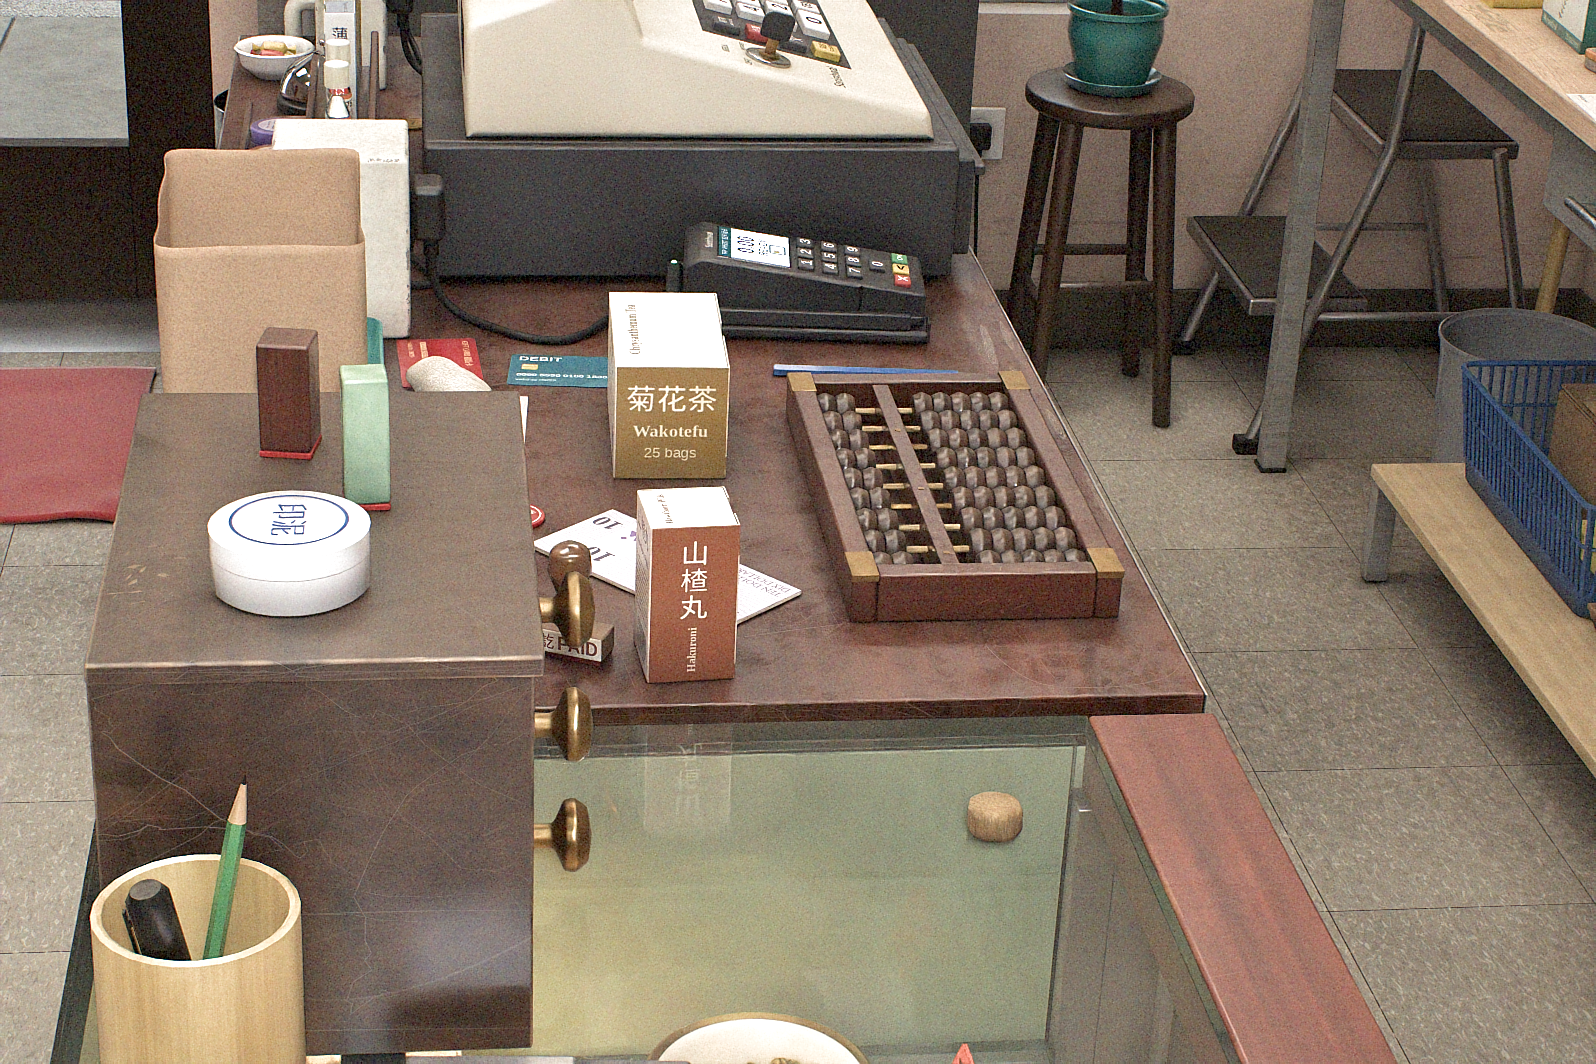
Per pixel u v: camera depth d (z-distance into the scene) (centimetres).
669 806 153.7
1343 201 457.9
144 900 106.5
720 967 158.6
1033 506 169.4
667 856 155.0
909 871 157.4
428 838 116.9
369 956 119.0
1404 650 370.1
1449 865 322.2
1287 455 426.5
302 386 128.1
